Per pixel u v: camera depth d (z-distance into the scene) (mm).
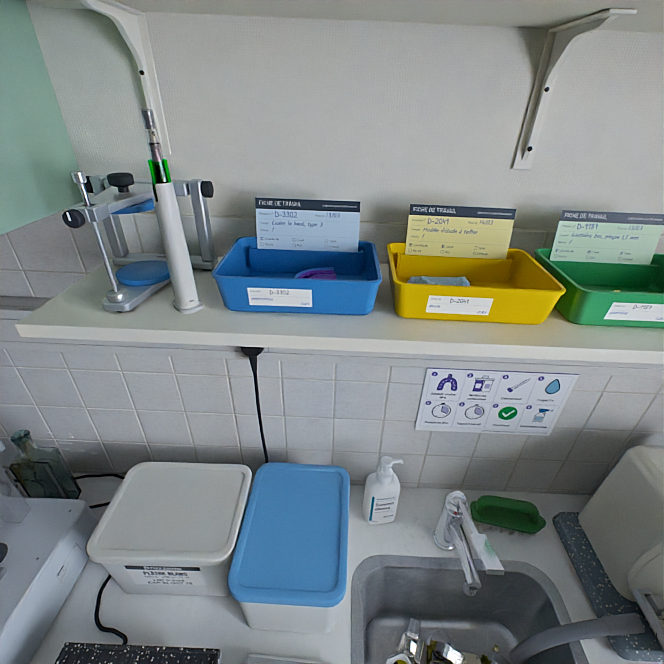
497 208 521
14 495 692
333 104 502
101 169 553
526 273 517
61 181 520
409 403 783
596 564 761
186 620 684
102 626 667
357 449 864
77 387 781
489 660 807
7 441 877
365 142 526
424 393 764
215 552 630
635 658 647
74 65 485
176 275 431
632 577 630
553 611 722
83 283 512
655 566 586
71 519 720
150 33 466
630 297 432
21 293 661
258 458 889
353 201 524
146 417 823
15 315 627
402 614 861
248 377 755
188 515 685
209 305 473
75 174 367
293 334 423
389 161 539
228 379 760
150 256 561
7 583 624
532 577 767
